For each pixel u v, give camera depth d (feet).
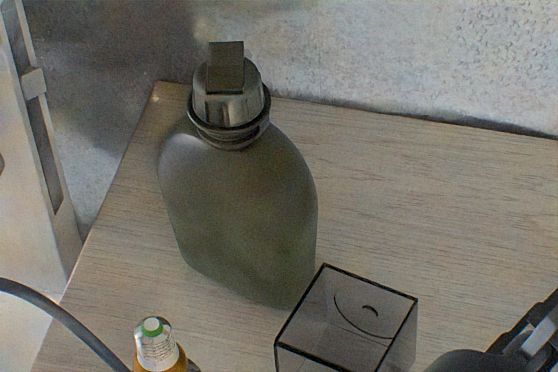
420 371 3.414
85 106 4.391
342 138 3.938
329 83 4.031
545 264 3.607
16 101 3.431
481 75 3.850
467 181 3.808
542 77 3.794
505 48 3.750
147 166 3.909
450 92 3.931
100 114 4.402
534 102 3.874
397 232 3.705
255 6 3.875
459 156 3.870
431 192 3.789
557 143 3.882
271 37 3.951
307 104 4.032
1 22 3.254
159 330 3.072
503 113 3.939
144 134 3.990
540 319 2.572
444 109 3.989
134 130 4.006
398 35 3.818
